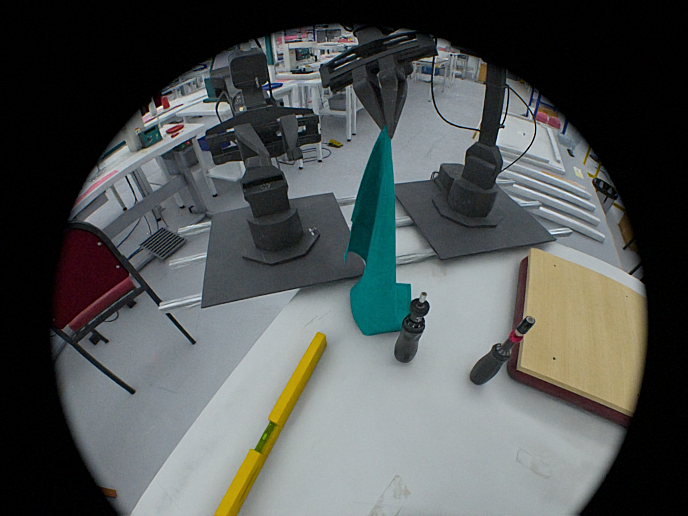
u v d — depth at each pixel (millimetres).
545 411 429
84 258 826
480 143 594
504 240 660
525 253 670
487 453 395
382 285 442
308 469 390
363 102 292
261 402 452
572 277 543
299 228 640
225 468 389
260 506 359
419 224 699
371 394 457
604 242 1031
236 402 452
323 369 486
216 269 611
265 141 336
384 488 373
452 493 365
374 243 402
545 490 355
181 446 406
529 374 427
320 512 355
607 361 419
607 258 966
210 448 406
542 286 526
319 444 411
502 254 667
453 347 509
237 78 277
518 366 430
